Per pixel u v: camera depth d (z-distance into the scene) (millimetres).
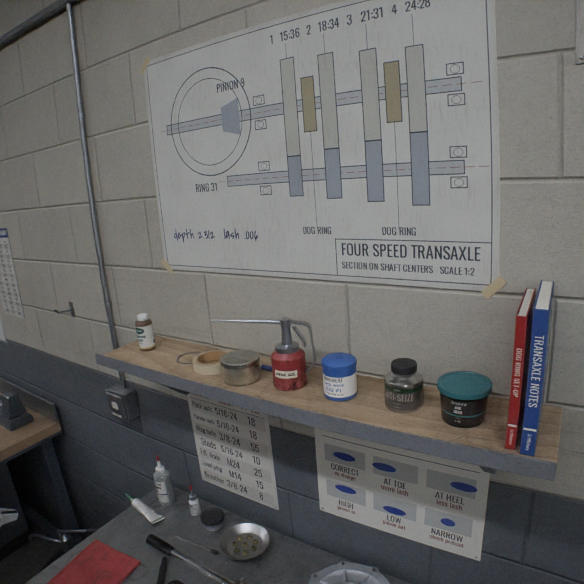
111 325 1437
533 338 604
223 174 1059
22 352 1949
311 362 1053
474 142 749
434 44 741
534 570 867
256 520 1315
